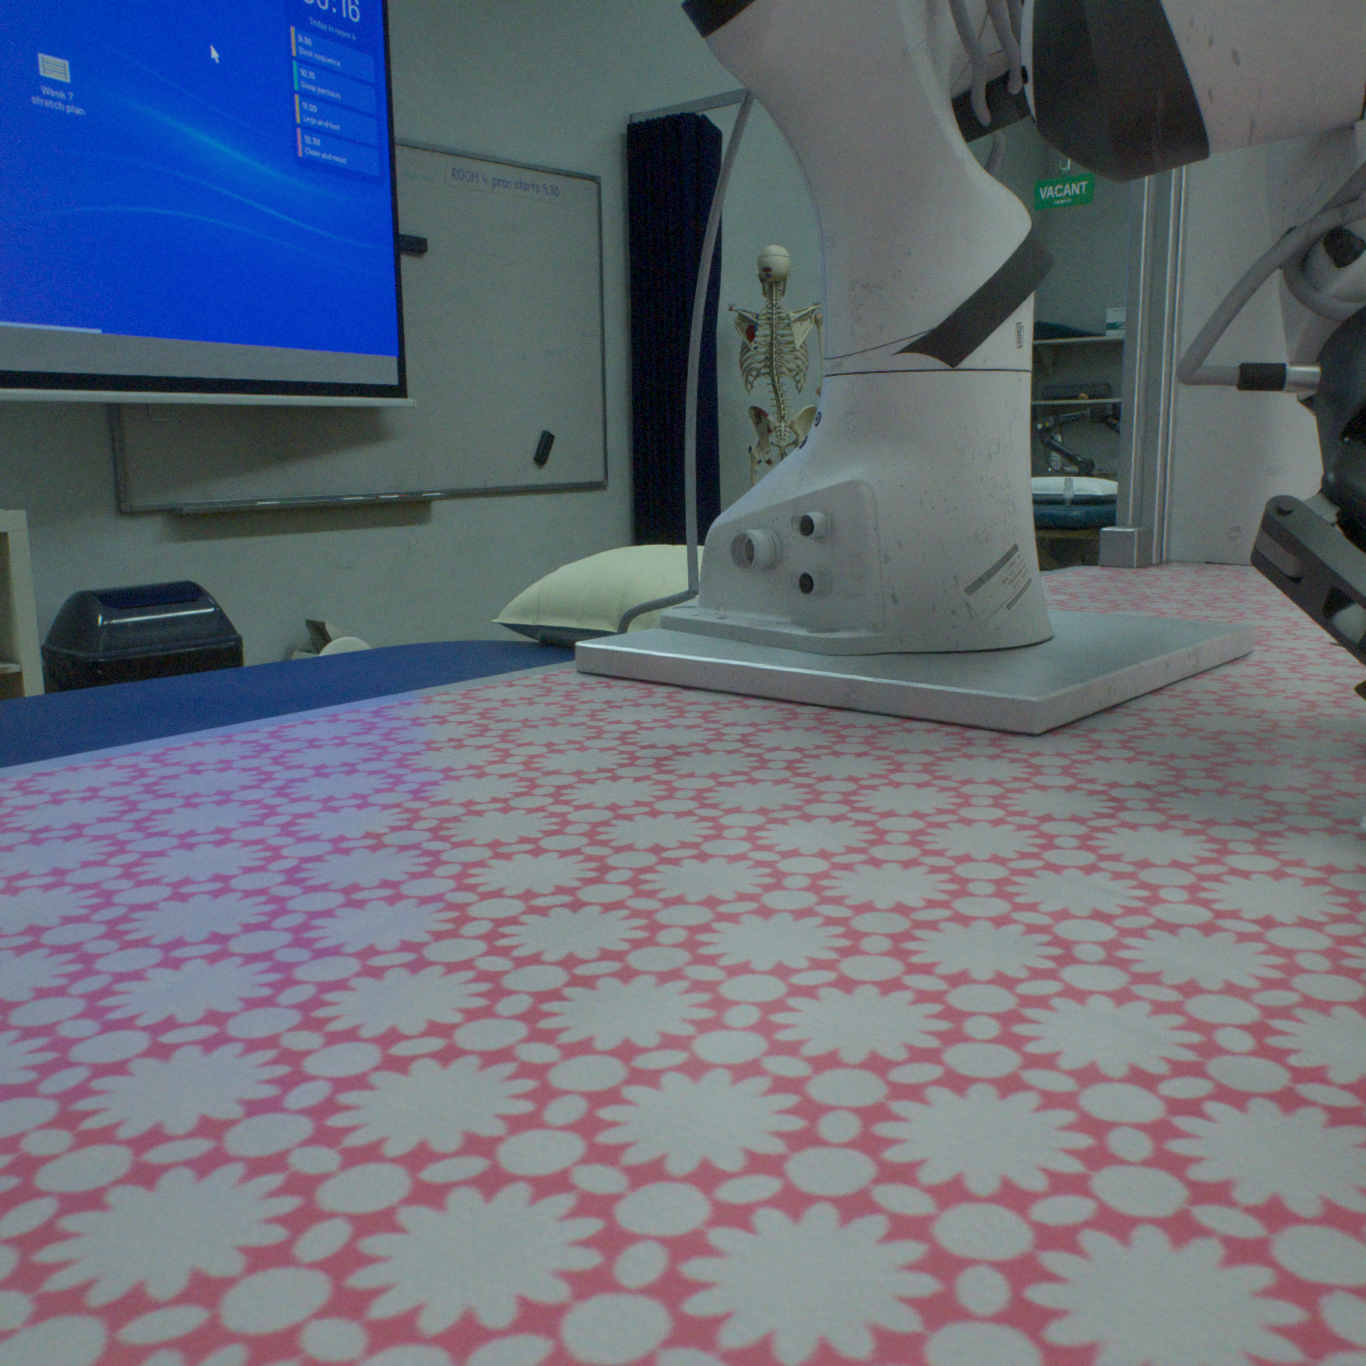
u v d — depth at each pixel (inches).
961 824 17.65
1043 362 326.52
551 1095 10.54
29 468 149.79
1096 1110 10.18
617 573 88.42
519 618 92.11
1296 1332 7.65
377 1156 9.68
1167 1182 9.20
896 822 17.79
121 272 142.05
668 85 219.66
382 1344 7.66
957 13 25.08
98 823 18.29
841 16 24.94
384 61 172.82
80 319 138.35
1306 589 16.86
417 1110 10.33
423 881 15.69
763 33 25.26
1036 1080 10.67
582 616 88.54
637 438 220.95
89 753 22.97
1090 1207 8.91
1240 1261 8.31
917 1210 8.91
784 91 26.19
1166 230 48.77
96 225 139.06
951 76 26.76
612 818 18.17
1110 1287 8.08
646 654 28.00
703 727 23.75
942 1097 10.42
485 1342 7.67
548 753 21.97
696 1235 8.67
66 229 136.17
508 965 13.15
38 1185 9.36
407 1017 12.00
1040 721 22.58
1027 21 19.53
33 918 14.65
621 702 26.10
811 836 17.22
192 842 17.36
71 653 142.80
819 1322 7.80
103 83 138.43
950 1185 9.20
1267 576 17.46
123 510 157.58
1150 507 50.66
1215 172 49.71
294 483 174.74
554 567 212.32
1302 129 19.25
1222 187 49.61
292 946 13.73
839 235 27.26
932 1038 11.43
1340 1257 8.34
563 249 205.56
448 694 27.17
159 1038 11.65
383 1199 9.13
